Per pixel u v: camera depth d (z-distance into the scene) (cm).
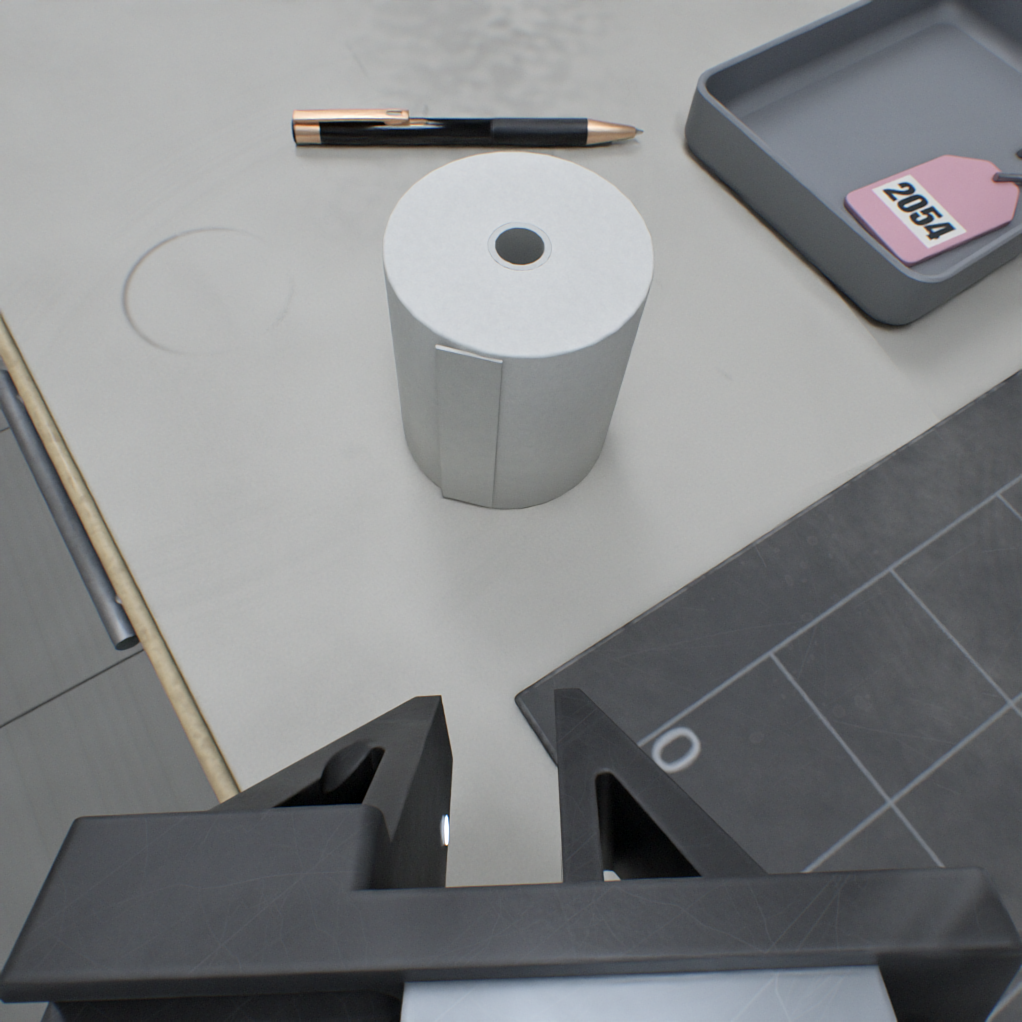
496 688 23.5
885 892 7.1
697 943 6.9
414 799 10.0
